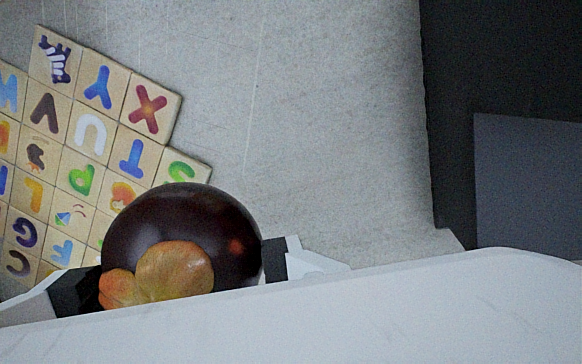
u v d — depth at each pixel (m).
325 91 0.286
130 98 0.311
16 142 0.350
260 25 0.279
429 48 0.238
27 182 0.365
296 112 0.296
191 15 0.286
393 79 0.273
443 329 0.050
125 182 0.340
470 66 0.162
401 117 0.281
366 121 0.287
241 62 0.291
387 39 0.265
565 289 0.056
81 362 0.052
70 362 0.052
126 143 0.326
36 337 0.059
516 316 0.051
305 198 0.319
